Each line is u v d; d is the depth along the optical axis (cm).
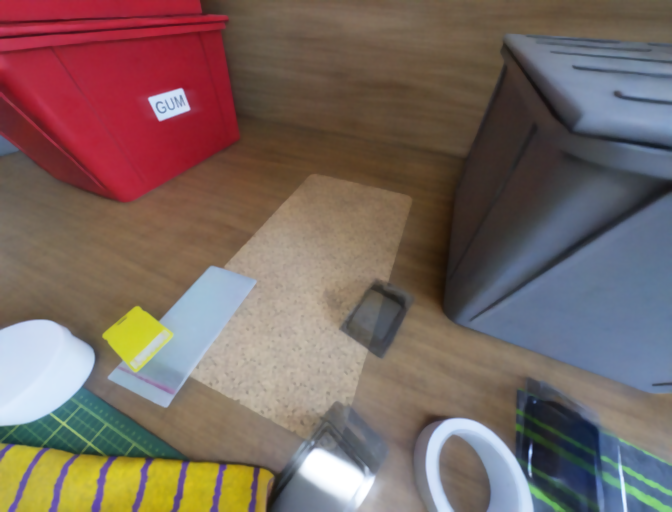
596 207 16.3
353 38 66.5
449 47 60.1
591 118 12.4
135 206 56.2
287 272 43.4
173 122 59.3
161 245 47.8
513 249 22.2
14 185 60.9
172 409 29.0
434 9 56.4
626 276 19.5
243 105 96.2
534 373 32.9
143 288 40.7
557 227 18.5
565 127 14.4
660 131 11.7
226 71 68.0
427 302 40.3
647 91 15.6
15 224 50.9
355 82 74.2
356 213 55.9
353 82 74.4
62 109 40.7
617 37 49.2
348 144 83.3
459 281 33.2
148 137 55.1
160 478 24.1
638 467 26.2
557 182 16.8
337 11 63.6
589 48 31.5
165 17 50.3
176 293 40.2
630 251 17.8
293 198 59.4
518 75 26.8
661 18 45.6
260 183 64.5
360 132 85.2
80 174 52.3
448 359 33.9
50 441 26.5
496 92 43.5
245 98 93.5
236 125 79.2
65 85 40.0
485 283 27.5
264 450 26.6
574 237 18.6
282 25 70.9
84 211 54.5
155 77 52.0
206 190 61.5
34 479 23.5
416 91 69.6
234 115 76.8
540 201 18.3
